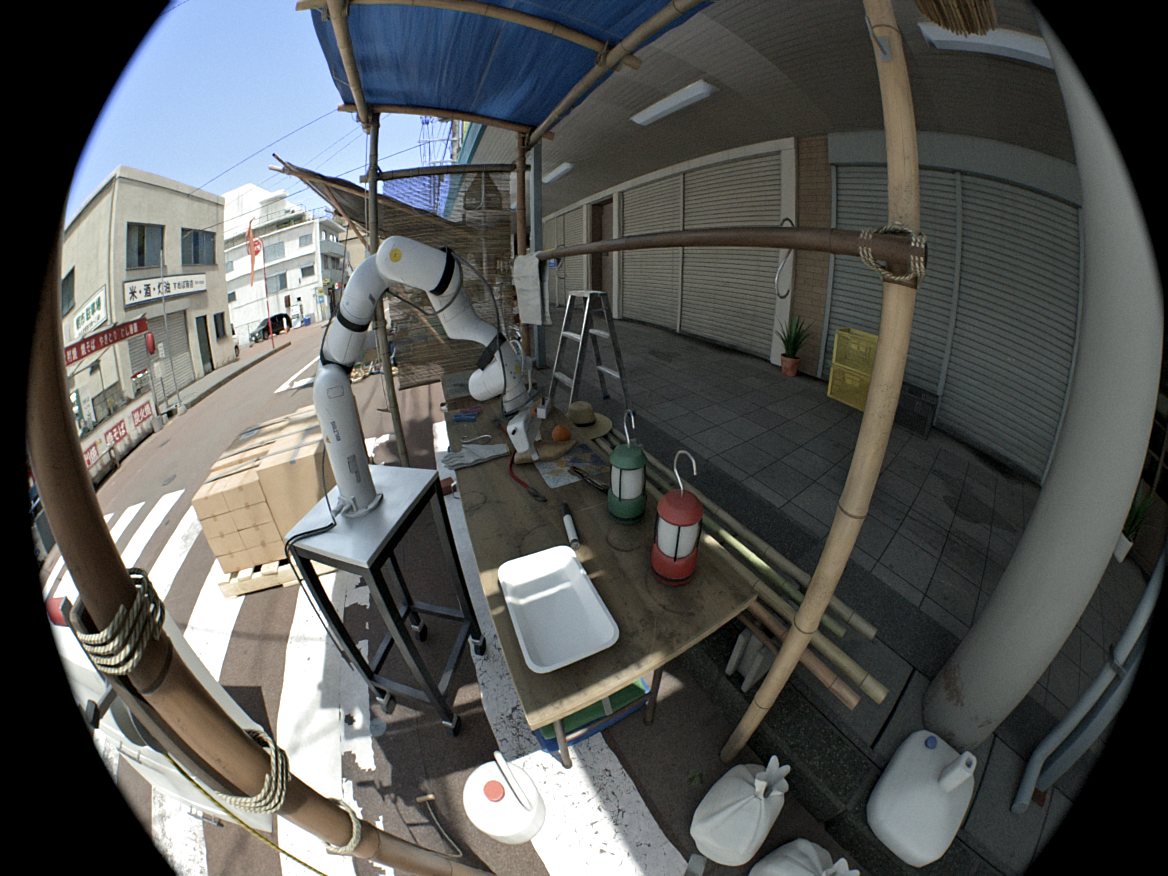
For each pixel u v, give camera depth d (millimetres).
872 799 439
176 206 3730
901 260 279
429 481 841
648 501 835
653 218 5549
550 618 536
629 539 716
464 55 789
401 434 1717
